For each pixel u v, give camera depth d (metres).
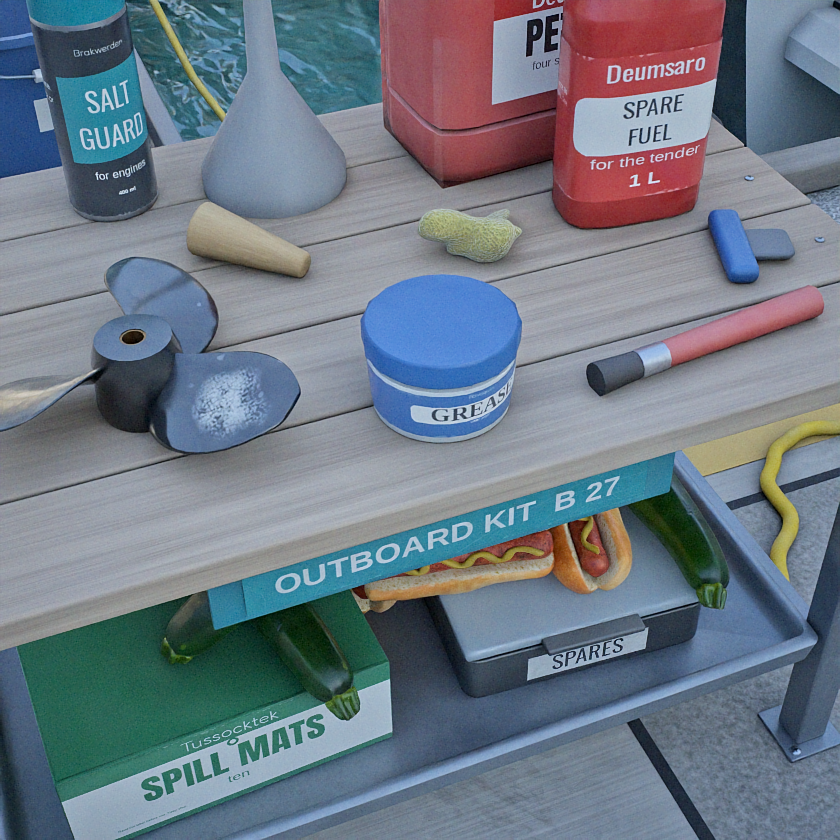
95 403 0.794
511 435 0.765
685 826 1.057
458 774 0.941
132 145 0.920
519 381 0.803
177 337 0.802
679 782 1.087
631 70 0.849
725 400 0.786
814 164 1.758
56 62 0.867
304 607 0.902
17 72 1.670
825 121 2.802
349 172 0.998
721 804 1.071
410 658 1.029
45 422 0.781
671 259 0.901
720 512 1.163
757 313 0.821
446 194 0.971
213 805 0.929
